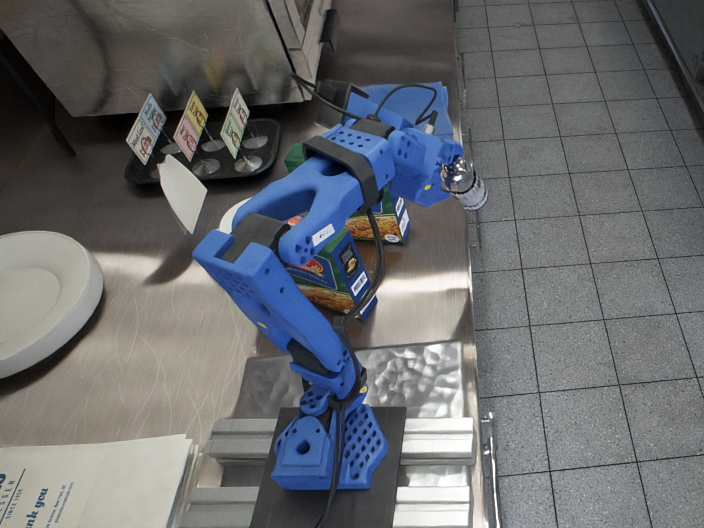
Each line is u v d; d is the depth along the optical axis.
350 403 0.462
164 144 0.818
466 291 0.667
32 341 0.572
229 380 0.596
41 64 0.744
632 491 1.444
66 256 0.645
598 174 2.164
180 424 0.565
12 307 0.620
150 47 0.742
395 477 0.488
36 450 0.501
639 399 1.599
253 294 0.323
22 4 0.674
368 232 0.699
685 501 1.430
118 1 0.688
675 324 1.752
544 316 1.767
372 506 0.473
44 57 0.736
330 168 0.380
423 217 0.740
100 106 0.808
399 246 0.709
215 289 0.668
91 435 0.558
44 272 0.650
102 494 0.476
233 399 0.582
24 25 0.697
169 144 0.813
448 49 0.988
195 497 0.482
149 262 0.693
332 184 0.356
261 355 0.614
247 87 0.809
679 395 1.607
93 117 0.869
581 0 3.002
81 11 0.692
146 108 0.757
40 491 0.480
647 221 2.016
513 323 1.750
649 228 1.995
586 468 1.480
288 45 0.765
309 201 0.365
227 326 0.636
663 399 1.599
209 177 0.760
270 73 0.794
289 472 0.417
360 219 0.679
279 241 0.320
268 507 0.471
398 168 0.437
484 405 1.586
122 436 0.557
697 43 2.184
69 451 0.501
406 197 0.478
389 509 0.471
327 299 0.628
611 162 2.207
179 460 0.496
